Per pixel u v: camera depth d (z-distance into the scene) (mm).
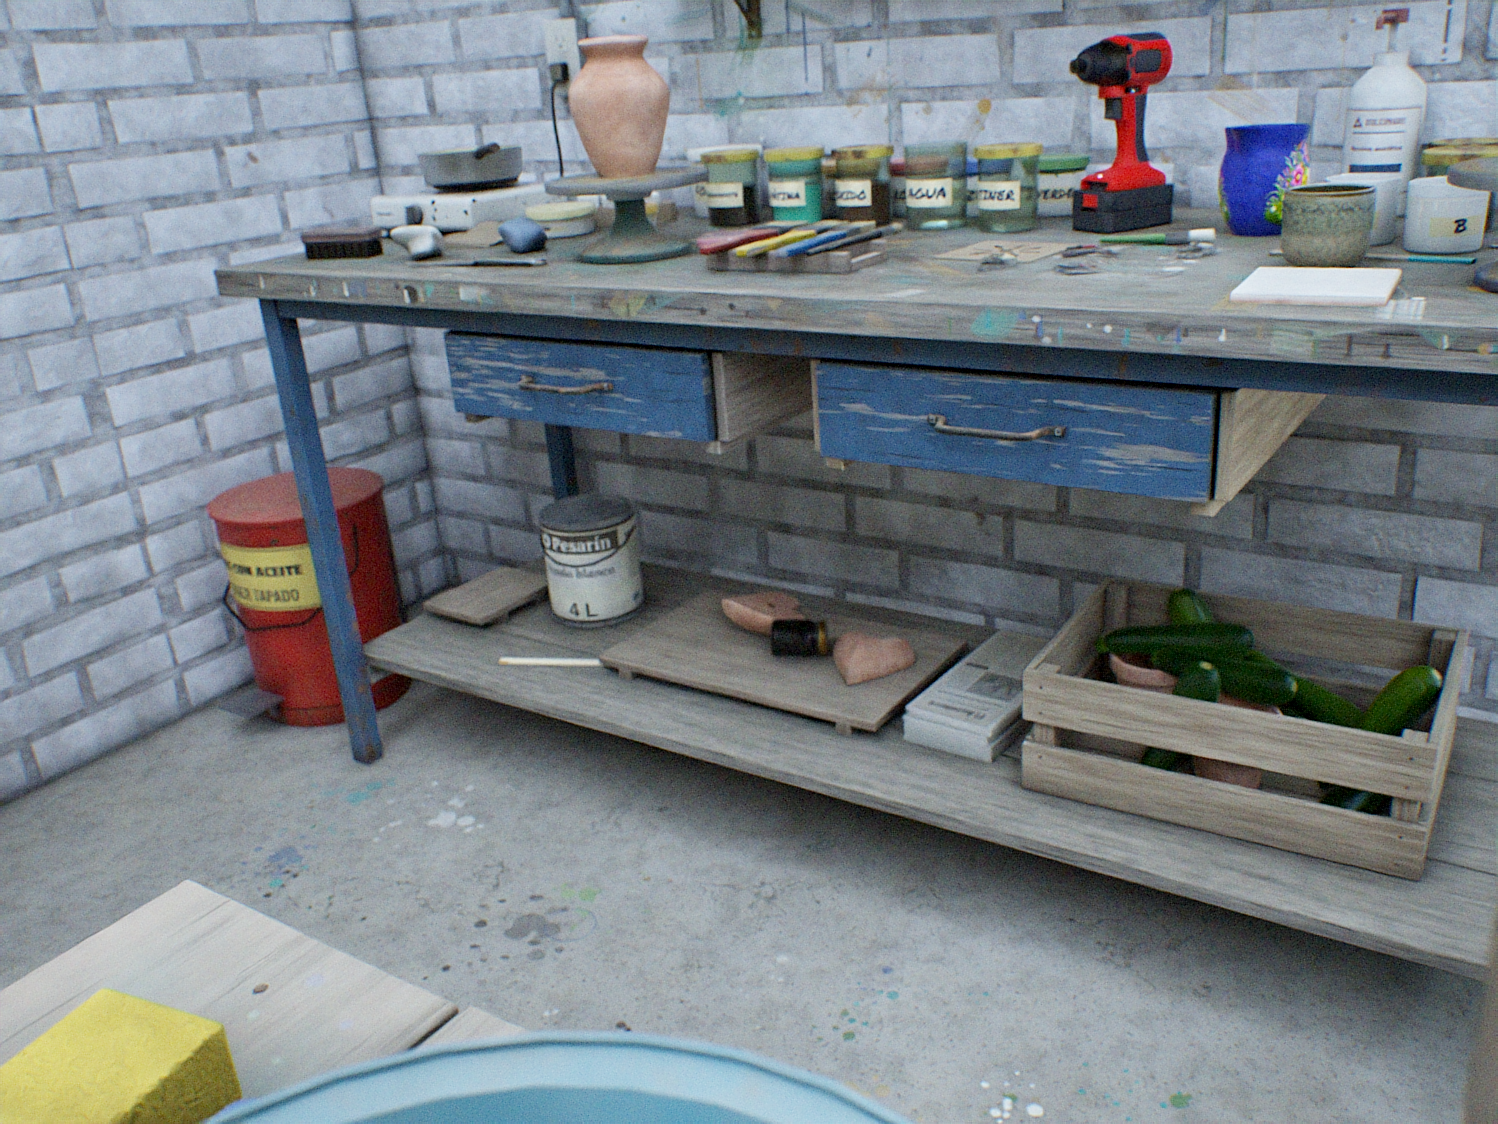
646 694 2015
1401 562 1835
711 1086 301
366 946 1807
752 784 2129
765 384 1663
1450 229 1338
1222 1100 1440
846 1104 290
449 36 2469
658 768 2199
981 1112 1450
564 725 2366
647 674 2038
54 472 2234
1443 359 1081
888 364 1591
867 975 1675
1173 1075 1479
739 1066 303
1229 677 1617
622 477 2611
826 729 1871
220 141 2394
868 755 1795
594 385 1662
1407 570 1834
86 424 2265
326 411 2677
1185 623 1774
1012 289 1351
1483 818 1554
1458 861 1480
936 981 1655
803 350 1483
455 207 2041
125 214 2268
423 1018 466
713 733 1884
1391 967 1618
